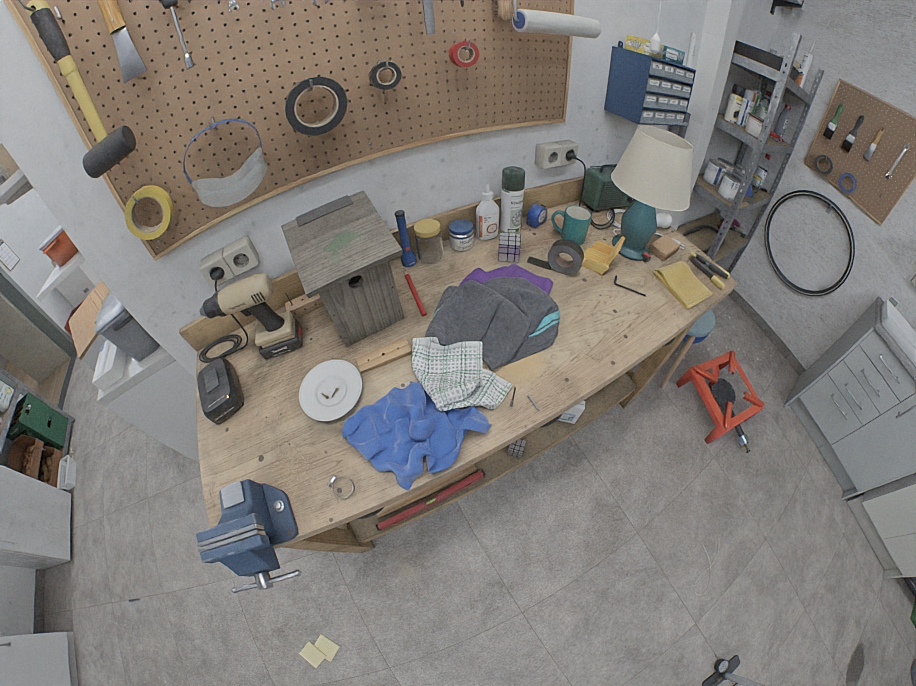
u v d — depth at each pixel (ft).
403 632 3.224
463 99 2.079
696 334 4.054
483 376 2.146
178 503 4.126
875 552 2.040
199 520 3.997
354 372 2.192
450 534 4.086
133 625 2.401
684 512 3.876
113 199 1.236
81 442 4.586
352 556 3.890
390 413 1.933
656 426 4.789
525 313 2.369
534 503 4.281
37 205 4.497
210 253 2.037
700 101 2.815
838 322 3.624
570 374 2.168
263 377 2.263
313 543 2.398
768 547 3.117
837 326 3.668
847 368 2.941
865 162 1.957
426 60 1.720
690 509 3.884
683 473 4.251
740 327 5.869
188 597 3.093
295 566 3.738
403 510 3.677
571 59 2.129
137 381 2.351
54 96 0.520
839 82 1.673
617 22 1.870
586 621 3.154
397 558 3.889
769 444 4.215
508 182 2.658
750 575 2.938
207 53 0.989
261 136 1.609
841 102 1.839
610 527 3.944
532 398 2.082
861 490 2.589
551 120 2.520
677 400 5.021
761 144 2.607
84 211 1.110
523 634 3.149
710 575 3.157
